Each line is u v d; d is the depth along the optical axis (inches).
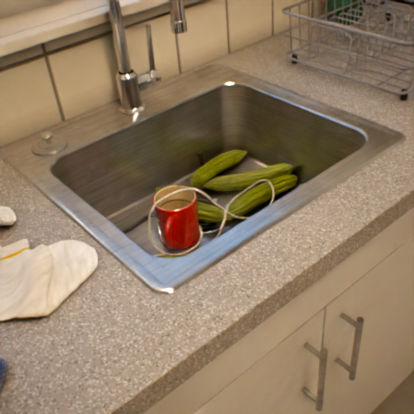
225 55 50.55
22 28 37.71
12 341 25.09
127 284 27.47
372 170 33.76
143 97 44.54
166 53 46.21
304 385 38.15
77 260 28.48
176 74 47.93
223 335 24.83
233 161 46.71
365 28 53.20
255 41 52.57
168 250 39.29
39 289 26.07
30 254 27.34
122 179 42.45
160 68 46.49
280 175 43.78
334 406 44.42
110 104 44.20
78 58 41.02
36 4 41.17
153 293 26.82
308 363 36.89
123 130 40.77
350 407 47.37
